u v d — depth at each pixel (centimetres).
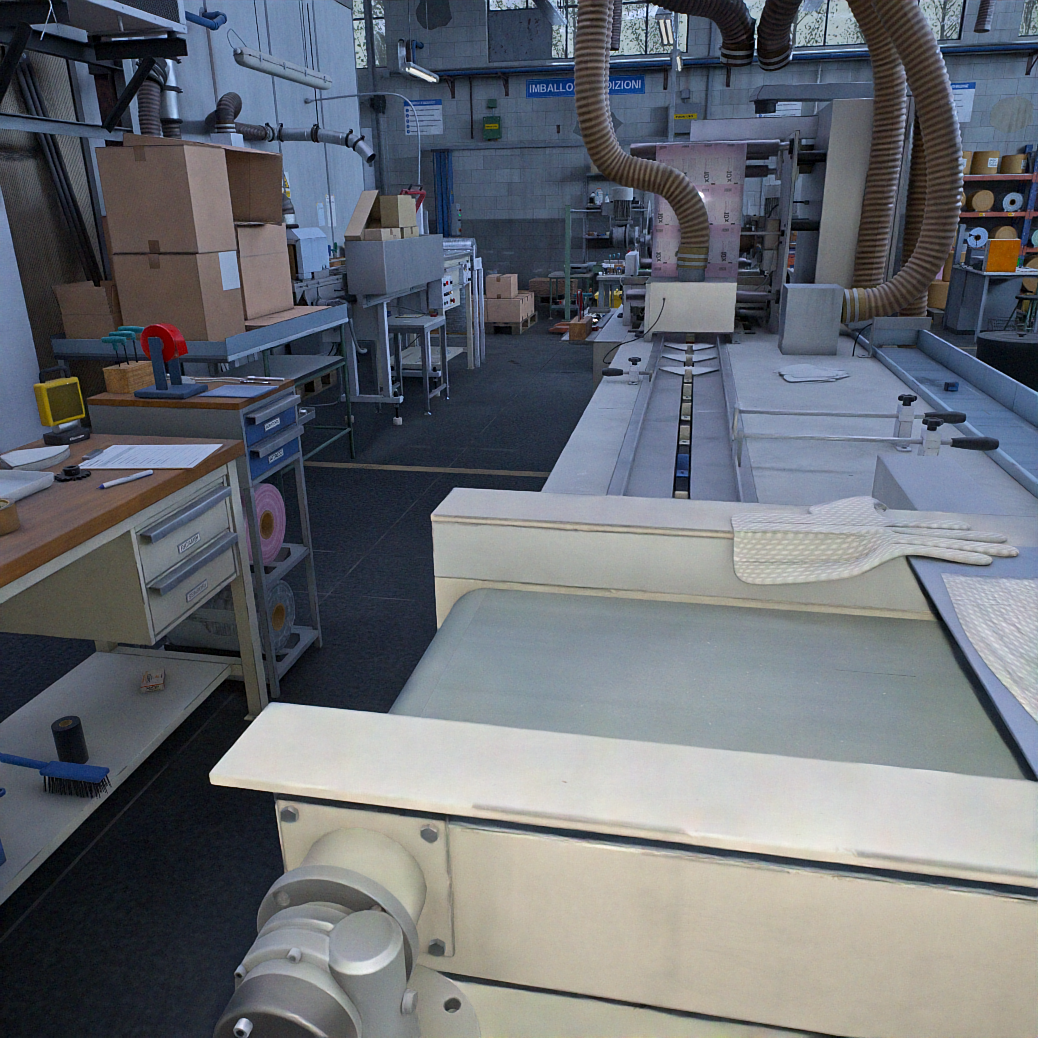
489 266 1385.9
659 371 279.6
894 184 320.9
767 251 373.2
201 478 217.0
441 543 83.7
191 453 217.8
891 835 40.0
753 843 39.8
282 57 743.6
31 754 211.2
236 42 669.6
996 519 79.1
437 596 85.9
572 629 74.6
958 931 46.3
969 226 1230.3
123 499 185.0
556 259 1361.1
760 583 76.2
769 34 294.6
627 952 51.5
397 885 49.1
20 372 353.3
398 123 1337.0
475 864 51.5
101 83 423.2
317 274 496.2
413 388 720.3
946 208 283.9
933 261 290.1
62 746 203.1
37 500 185.3
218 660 253.9
